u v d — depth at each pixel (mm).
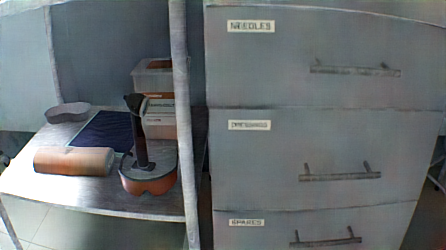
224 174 574
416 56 458
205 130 978
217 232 636
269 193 587
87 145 904
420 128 513
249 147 548
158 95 870
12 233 767
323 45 467
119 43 1093
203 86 1145
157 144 914
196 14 1040
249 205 601
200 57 1101
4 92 1203
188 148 584
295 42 469
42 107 1222
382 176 560
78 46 1103
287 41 469
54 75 1090
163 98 874
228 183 582
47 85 1177
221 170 571
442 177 1035
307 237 631
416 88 481
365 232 623
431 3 416
